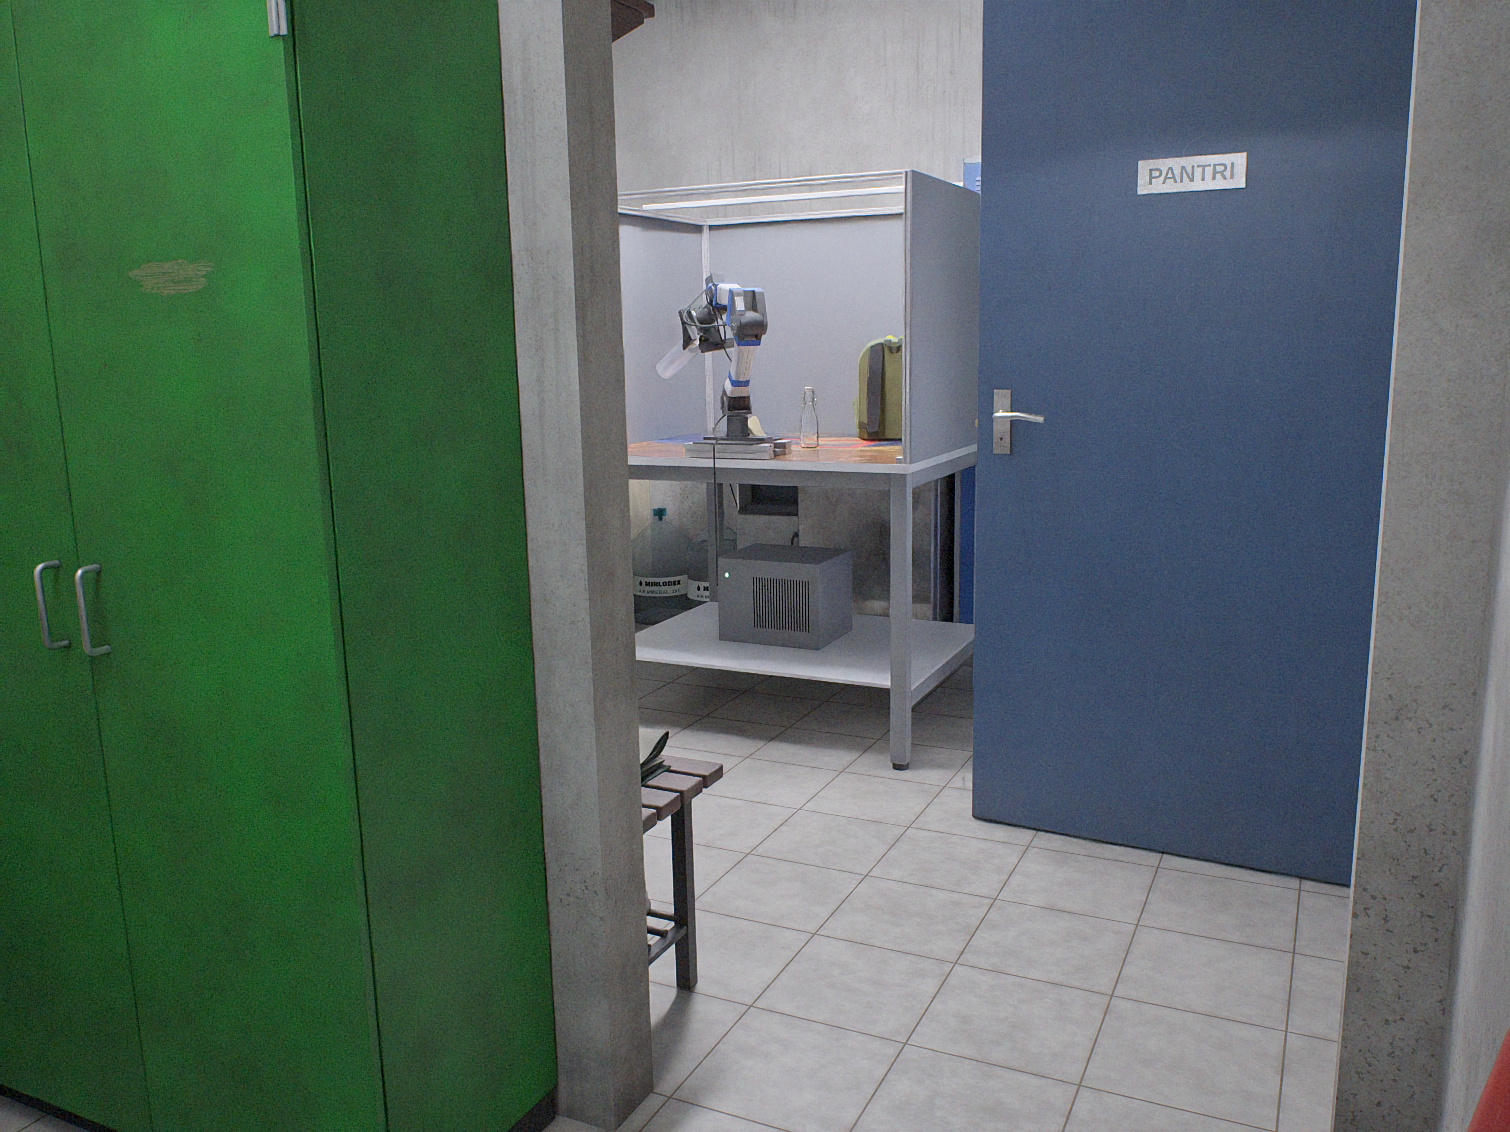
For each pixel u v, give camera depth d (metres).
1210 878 2.713
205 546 1.491
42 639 1.610
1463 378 1.213
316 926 1.527
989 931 2.495
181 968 1.663
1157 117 2.568
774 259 4.261
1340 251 2.441
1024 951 2.412
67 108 1.461
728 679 4.362
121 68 1.410
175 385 1.464
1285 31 2.421
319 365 1.382
